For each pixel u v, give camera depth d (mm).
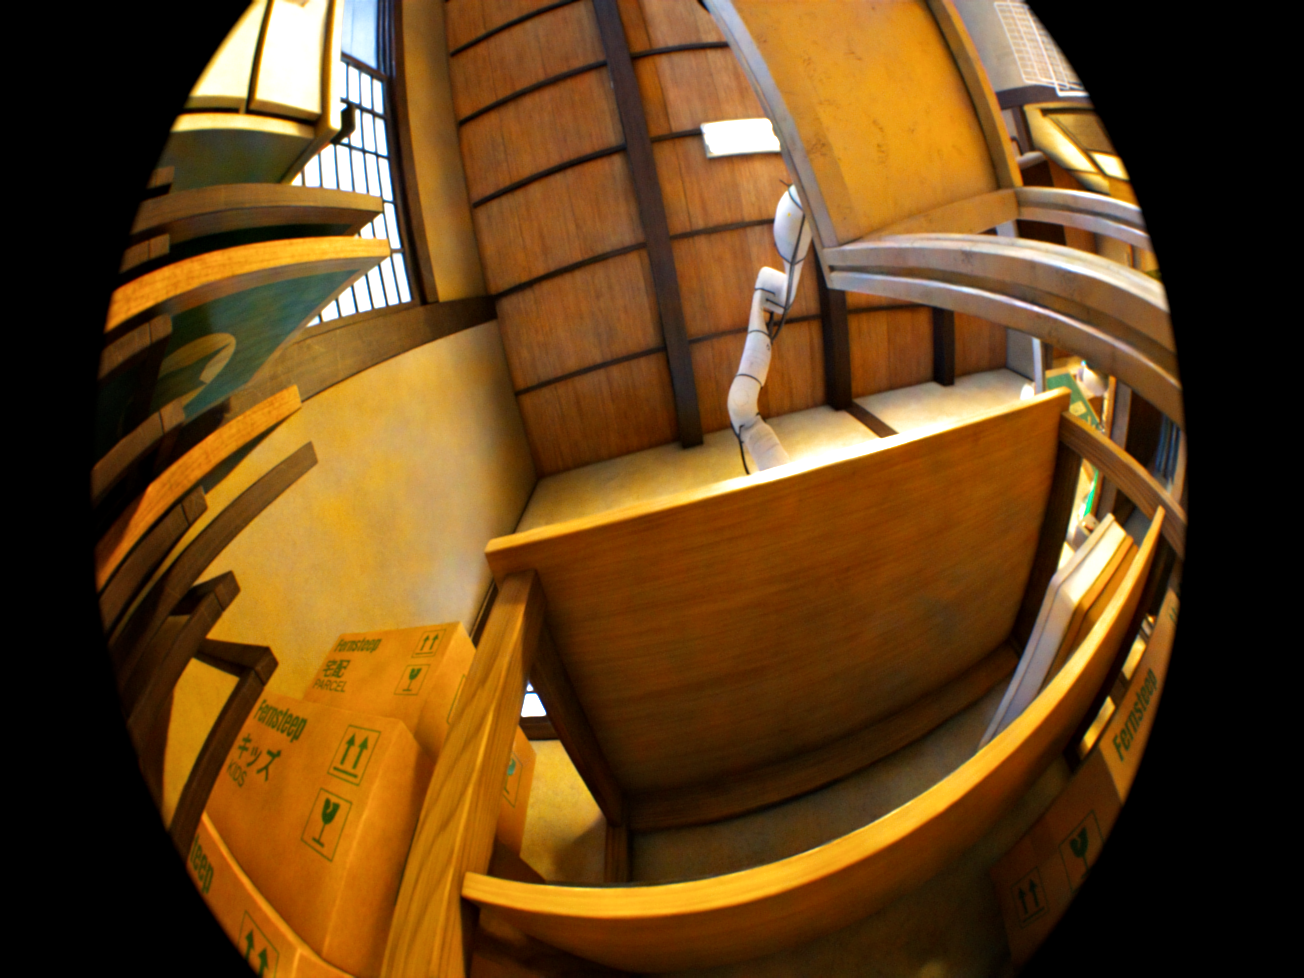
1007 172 235
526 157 1617
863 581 457
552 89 1468
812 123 264
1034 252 90
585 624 475
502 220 1740
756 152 1585
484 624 1264
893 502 414
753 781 598
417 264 1173
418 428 1126
